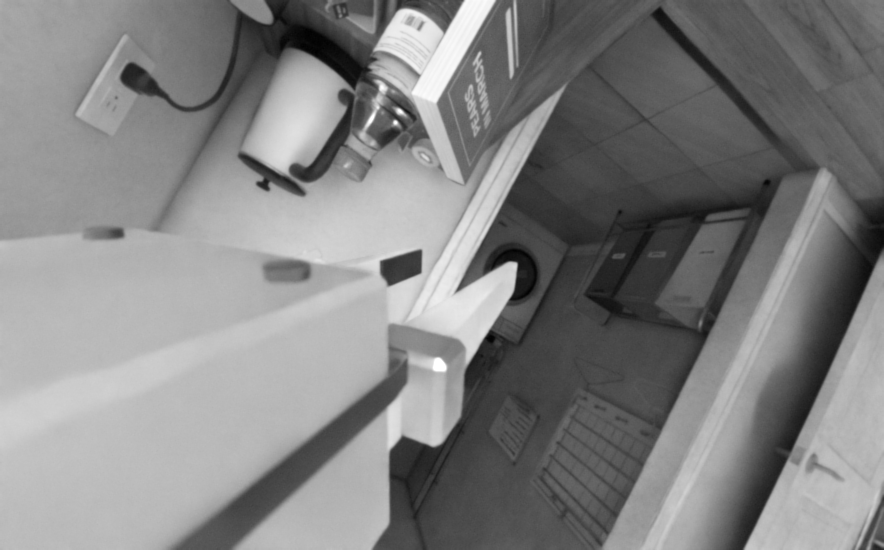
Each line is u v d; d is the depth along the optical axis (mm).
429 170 844
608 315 2263
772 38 945
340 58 549
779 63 993
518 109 479
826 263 1281
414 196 840
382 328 54
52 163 413
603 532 1630
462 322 85
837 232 1282
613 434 1842
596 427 1958
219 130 716
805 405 1331
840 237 1290
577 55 353
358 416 51
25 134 364
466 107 262
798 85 1020
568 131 1758
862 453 1290
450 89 231
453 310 92
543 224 3034
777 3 867
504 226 2935
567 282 2929
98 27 378
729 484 1254
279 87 553
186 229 719
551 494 1949
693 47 1076
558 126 1761
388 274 148
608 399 1990
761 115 1167
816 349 1315
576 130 1722
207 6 514
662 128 1440
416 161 833
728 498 1261
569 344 2523
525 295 3004
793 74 1000
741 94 1135
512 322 3047
